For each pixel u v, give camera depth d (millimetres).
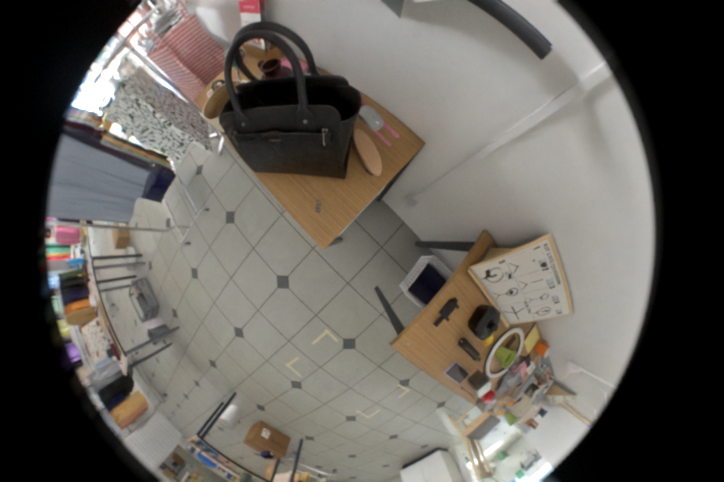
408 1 144
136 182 638
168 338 1290
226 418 1015
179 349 1289
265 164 429
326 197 498
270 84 281
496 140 280
